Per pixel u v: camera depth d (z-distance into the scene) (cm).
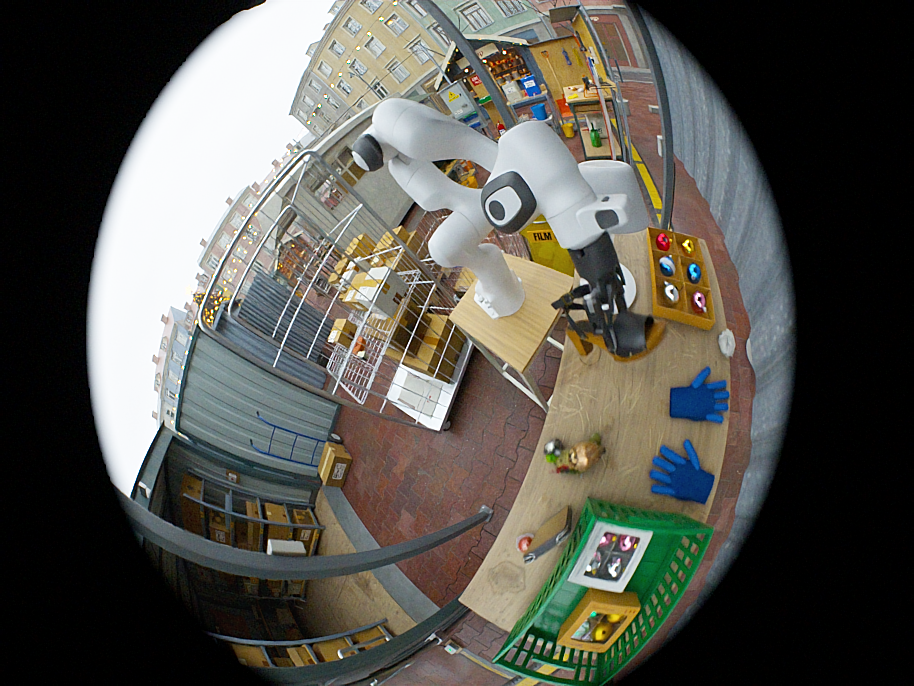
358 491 182.1
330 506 195.1
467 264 56.8
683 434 22.0
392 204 369.3
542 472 42.2
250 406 162.9
